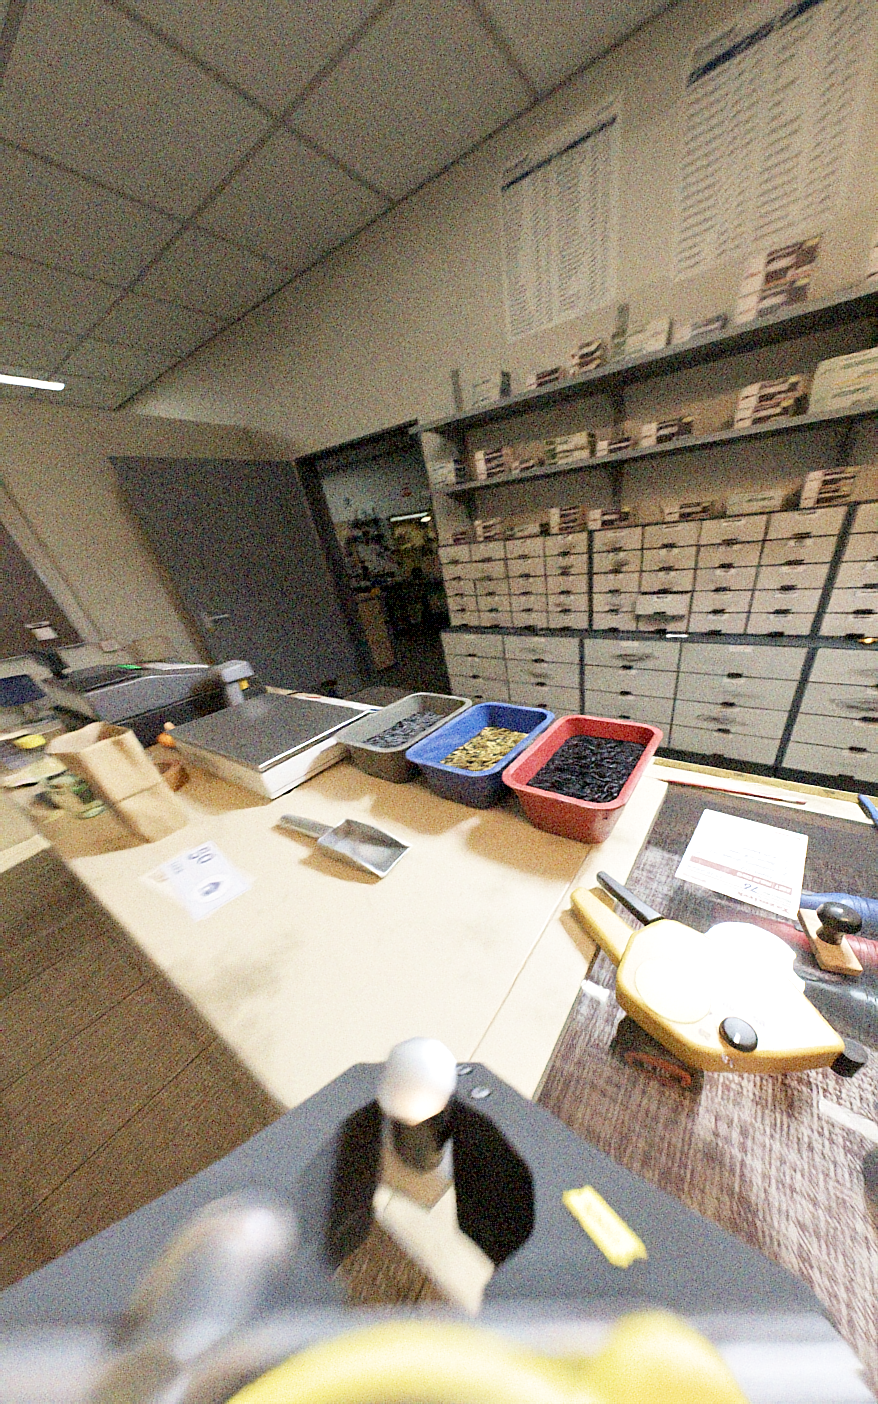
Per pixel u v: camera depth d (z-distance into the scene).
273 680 2.918
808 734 1.590
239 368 2.529
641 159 1.292
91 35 1.044
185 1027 1.103
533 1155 0.079
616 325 1.503
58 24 1.016
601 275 1.473
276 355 2.345
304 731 0.759
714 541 1.509
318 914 0.478
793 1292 0.054
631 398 1.605
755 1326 0.050
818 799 0.563
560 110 1.328
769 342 1.328
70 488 2.127
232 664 0.997
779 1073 0.298
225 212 1.621
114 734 0.658
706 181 1.247
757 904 0.428
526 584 2.018
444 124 1.378
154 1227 0.063
